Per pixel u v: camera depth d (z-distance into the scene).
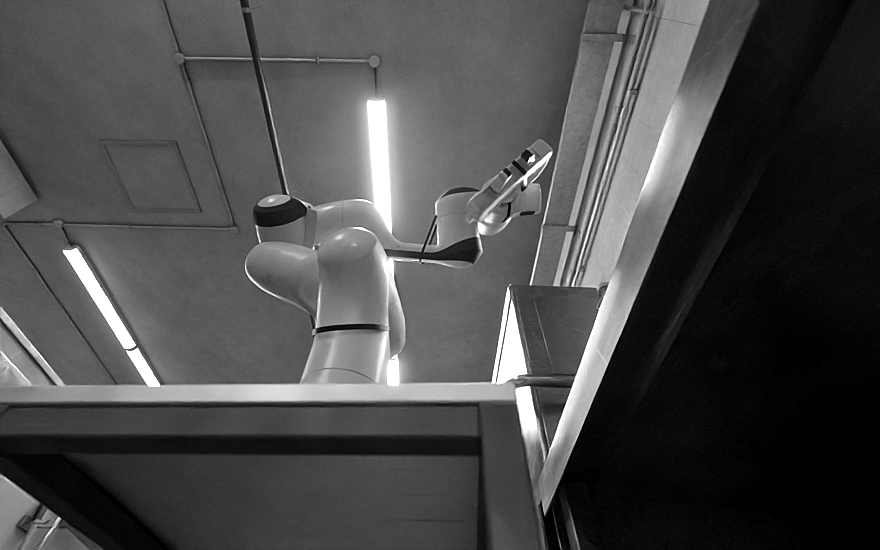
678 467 0.604
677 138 0.317
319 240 0.918
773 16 0.277
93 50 2.681
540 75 2.655
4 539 1.724
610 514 0.669
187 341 4.348
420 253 0.905
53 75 2.786
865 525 0.658
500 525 0.199
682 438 0.559
